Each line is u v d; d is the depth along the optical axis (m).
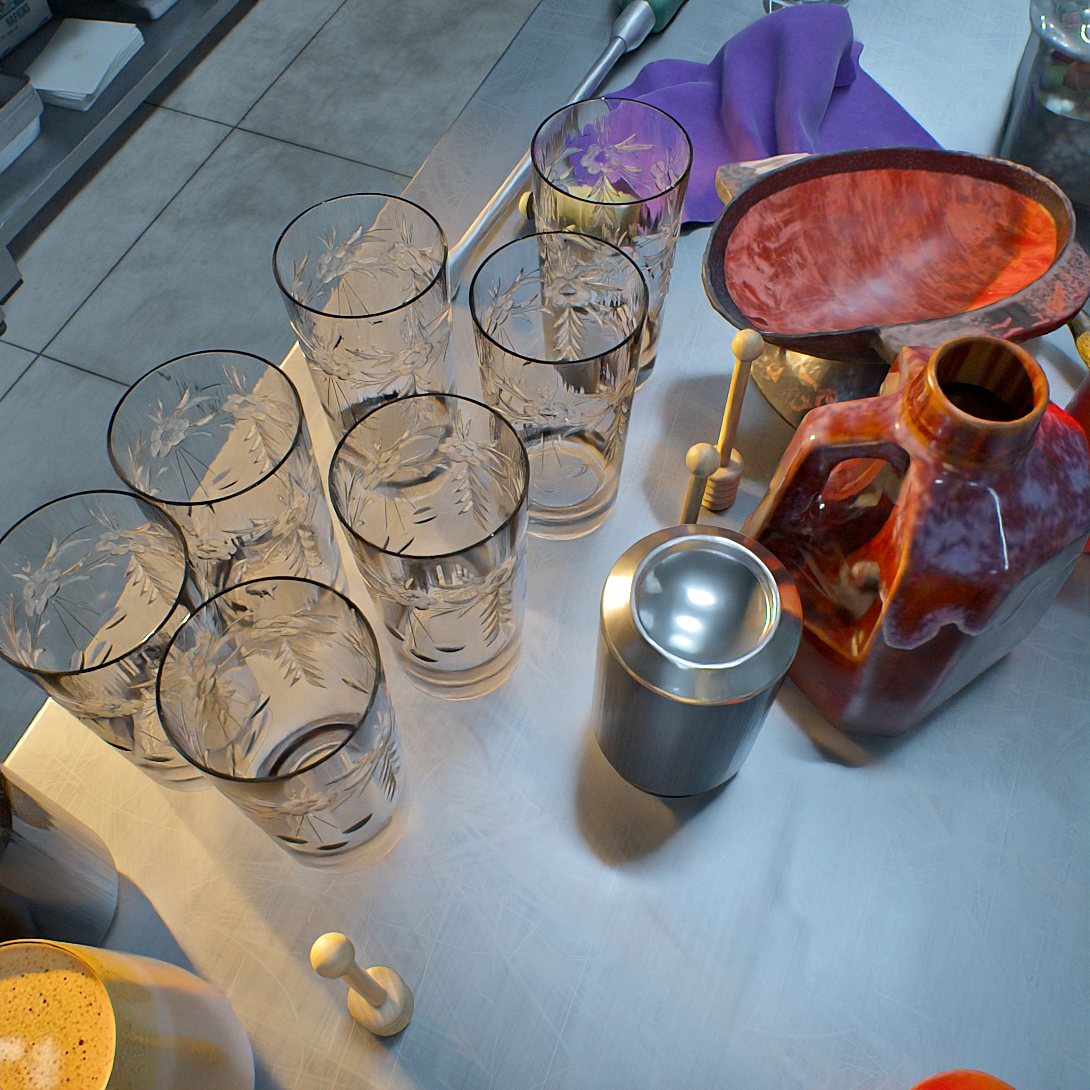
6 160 1.744
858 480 0.402
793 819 0.420
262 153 1.927
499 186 0.604
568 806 0.422
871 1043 0.378
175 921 0.399
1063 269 0.447
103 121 1.825
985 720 0.441
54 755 0.432
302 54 2.076
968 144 0.625
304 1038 0.379
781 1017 0.383
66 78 1.836
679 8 0.692
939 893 0.405
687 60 0.648
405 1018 0.375
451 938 0.397
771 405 0.522
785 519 0.401
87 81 1.832
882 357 0.433
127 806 0.422
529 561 0.479
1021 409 0.345
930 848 0.414
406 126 1.965
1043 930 0.398
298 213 1.847
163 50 1.923
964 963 0.392
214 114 1.983
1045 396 0.328
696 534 0.349
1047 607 0.411
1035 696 0.446
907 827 0.418
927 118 0.636
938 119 0.636
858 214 0.499
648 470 0.505
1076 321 0.526
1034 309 0.435
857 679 0.396
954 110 0.640
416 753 0.433
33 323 1.717
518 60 0.663
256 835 0.416
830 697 0.420
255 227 1.829
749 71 0.597
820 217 0.496
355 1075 0.373
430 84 2.027
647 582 0.346
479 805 0.422
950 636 0.363
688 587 0.349
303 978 0.389
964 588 0.346
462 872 0.409
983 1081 0.336
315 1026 0.381
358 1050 0.377
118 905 0.402
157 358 1.680
